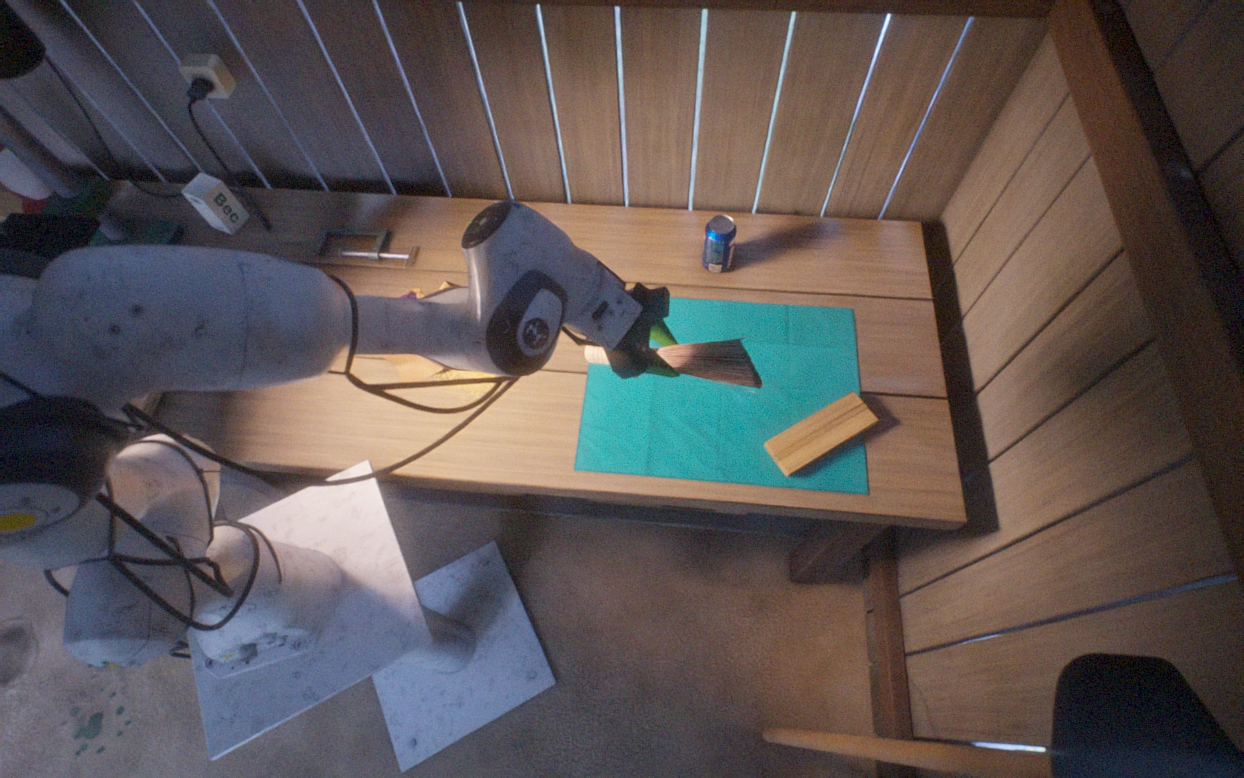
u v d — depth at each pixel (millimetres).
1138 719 510
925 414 1148
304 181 1532
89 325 401
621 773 1631
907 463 1105
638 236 1368
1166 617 709
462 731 1676
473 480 1117
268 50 1219
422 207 1428
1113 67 805
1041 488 964
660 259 1336
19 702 1755
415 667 1754
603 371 1210
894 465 1104
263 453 1153
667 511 1727
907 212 1427
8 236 1196
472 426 1165
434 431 1163
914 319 1245
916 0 970
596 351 917
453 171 1453
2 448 387
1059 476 922
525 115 1295
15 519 406
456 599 1837
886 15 1044
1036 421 991
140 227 1378
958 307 1298
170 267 432
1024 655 977
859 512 1067
